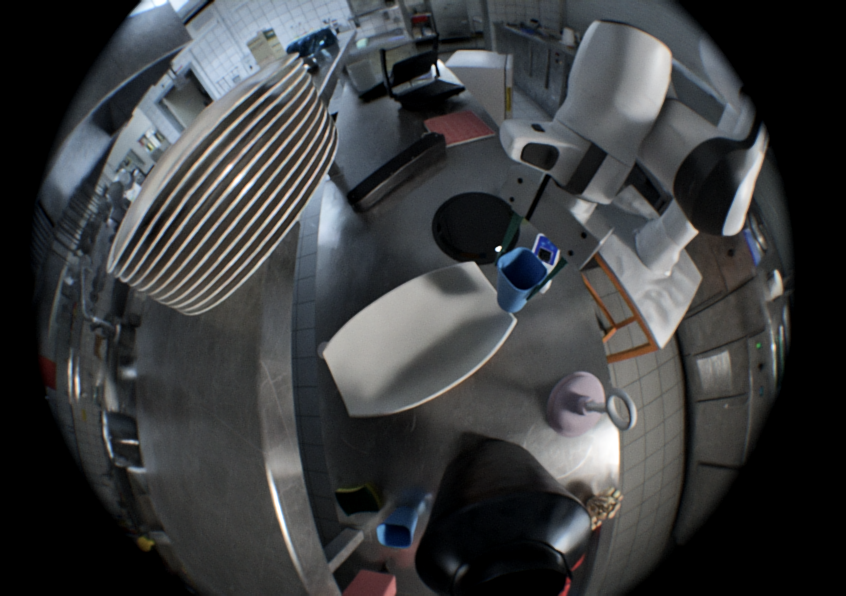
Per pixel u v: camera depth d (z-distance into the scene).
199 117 0.178
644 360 0.991
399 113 0.895
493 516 0.142
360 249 0.632
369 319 0.493
